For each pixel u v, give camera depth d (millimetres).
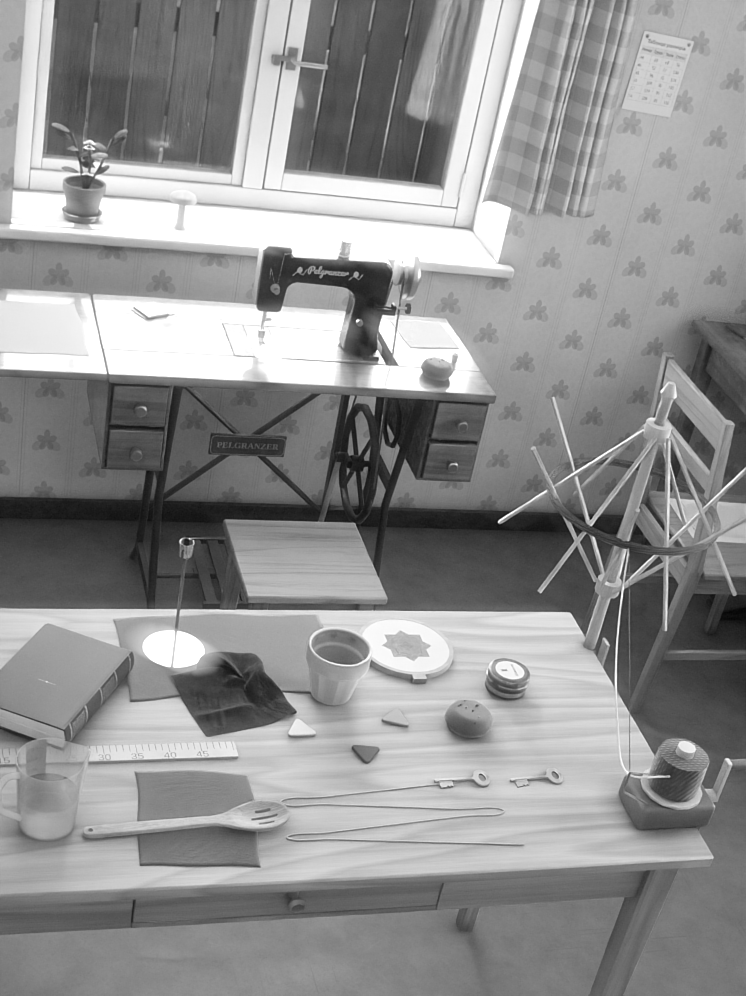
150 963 2892
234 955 2956
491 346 4183
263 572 3275
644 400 4443
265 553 3340
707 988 3153
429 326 3793
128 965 2876
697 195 4066
